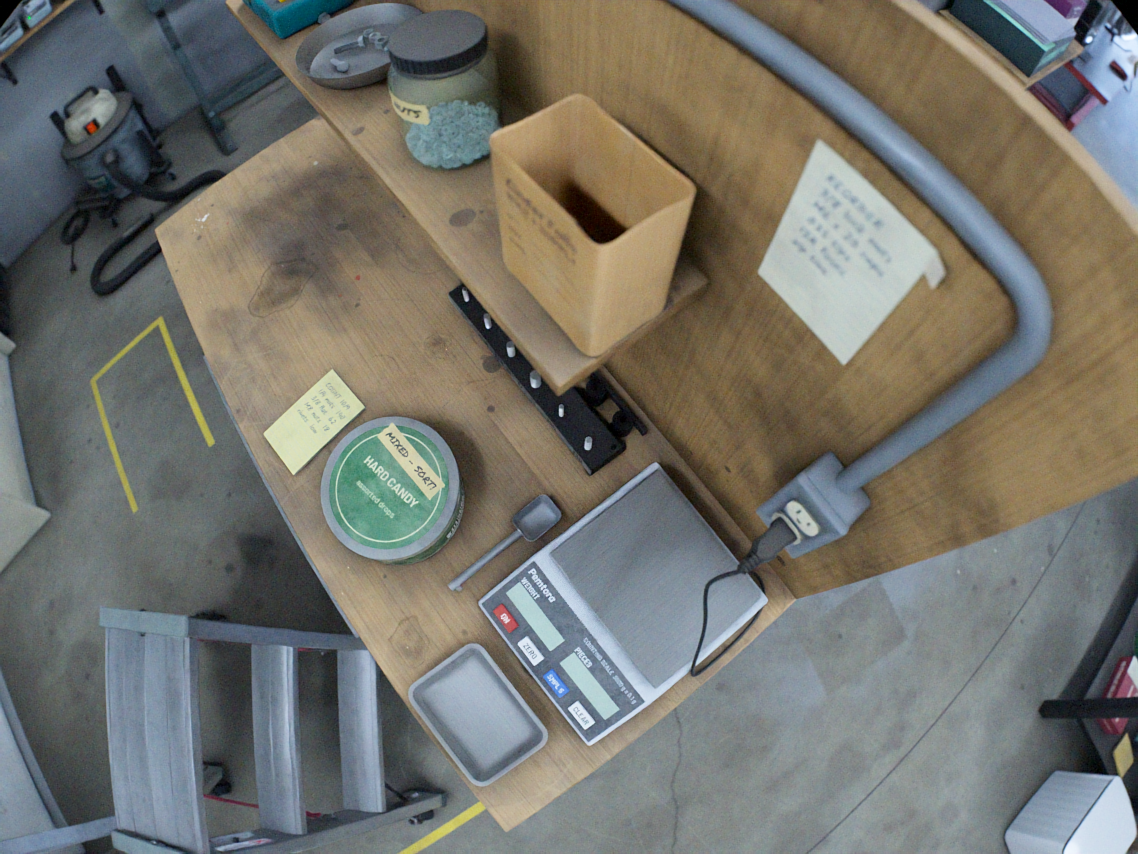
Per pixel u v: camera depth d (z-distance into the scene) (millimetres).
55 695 1422
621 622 628
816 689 1500
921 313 292
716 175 369
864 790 1405
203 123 2153
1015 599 1560
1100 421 212
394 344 792
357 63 534
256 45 2155
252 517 1629
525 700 661
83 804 1313
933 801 1380
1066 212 175
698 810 1405
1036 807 1278
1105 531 1622
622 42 346
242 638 906
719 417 593
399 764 1436
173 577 1567
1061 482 255
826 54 232
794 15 229
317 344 792
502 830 1388
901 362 329
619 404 756
